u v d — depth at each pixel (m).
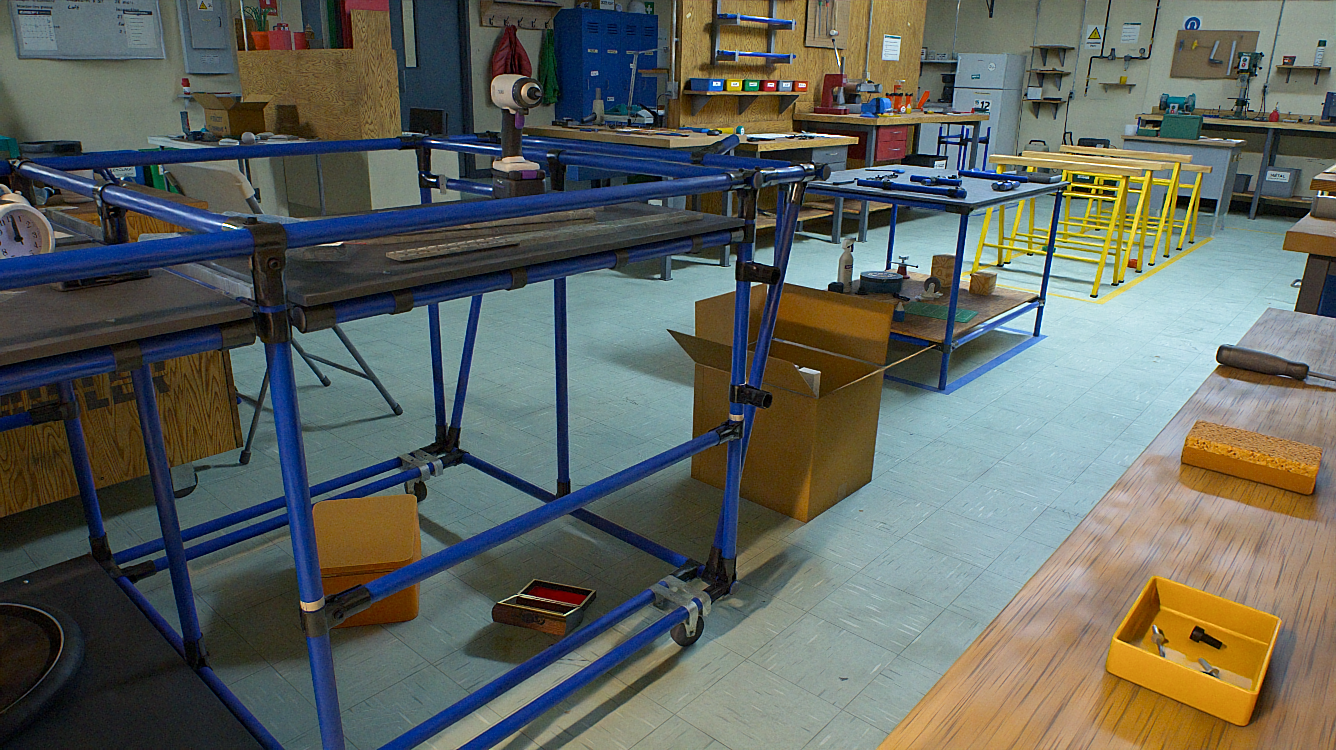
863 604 1.995
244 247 0.903
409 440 2.812
